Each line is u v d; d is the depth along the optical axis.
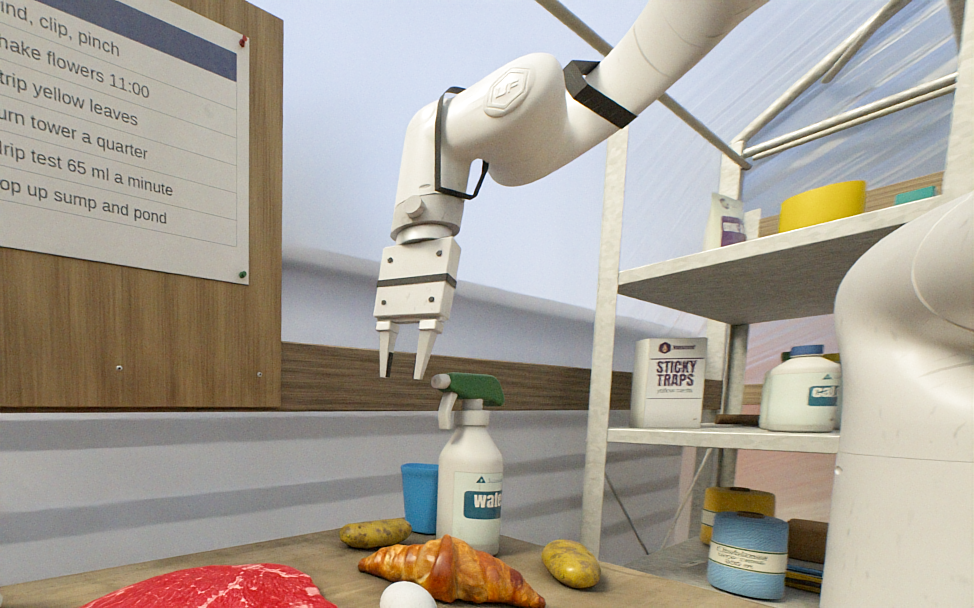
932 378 0.228
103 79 0.467
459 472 0.485
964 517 0.216
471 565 0.363
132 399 0.509
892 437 0.237
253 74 0.553
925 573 0.226
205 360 0.550
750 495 1.112
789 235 0.683
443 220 0.432
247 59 0.545
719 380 1.472
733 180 1.481
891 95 1.213
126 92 0.479
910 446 0.231
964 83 0.551
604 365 0.907
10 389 0.448
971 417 0.214
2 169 0.429
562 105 0.370
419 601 0.302
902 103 1.180
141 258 0.500
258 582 0.373
